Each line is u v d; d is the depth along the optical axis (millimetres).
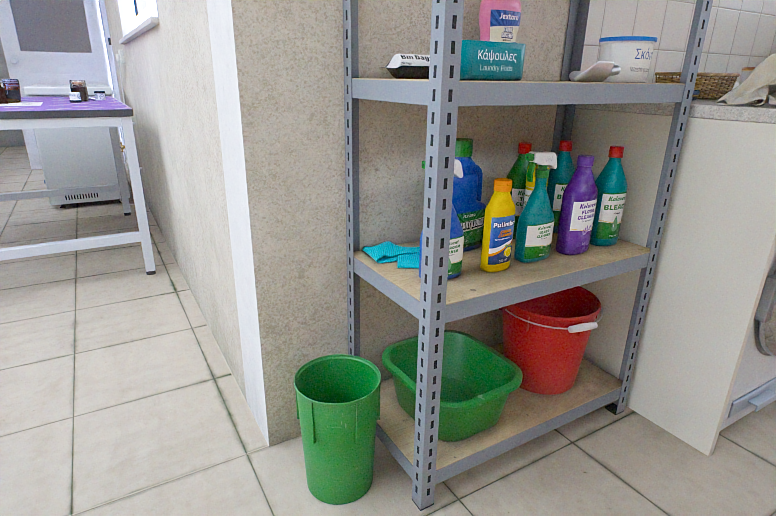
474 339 1434
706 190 1231
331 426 1076
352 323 1320
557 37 1422
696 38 1135
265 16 1012
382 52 1165
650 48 1156
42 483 1215
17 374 1648
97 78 5048
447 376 1490
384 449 1344
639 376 1482
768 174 1112
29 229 3147
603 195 1306
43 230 3132
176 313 2083
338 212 1236
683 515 1156
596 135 1474
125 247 2854
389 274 1140
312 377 1213
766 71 1183
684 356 1350
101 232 3112
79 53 4914
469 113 1347
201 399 1537
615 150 1285
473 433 1248
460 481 1242
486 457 1226
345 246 1277
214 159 1352
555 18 1397
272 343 1255
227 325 1601
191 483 1222
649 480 1255
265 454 1320
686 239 1294
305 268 1237
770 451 1361
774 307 1246
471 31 1271
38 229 3150
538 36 1386
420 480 1128
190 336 1903
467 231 1273
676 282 1336
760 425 1463
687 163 1260
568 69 1473
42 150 3430
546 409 1359
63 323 1985
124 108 2226
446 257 952
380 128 1224
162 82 1981
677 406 1392
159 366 1706
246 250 1201
